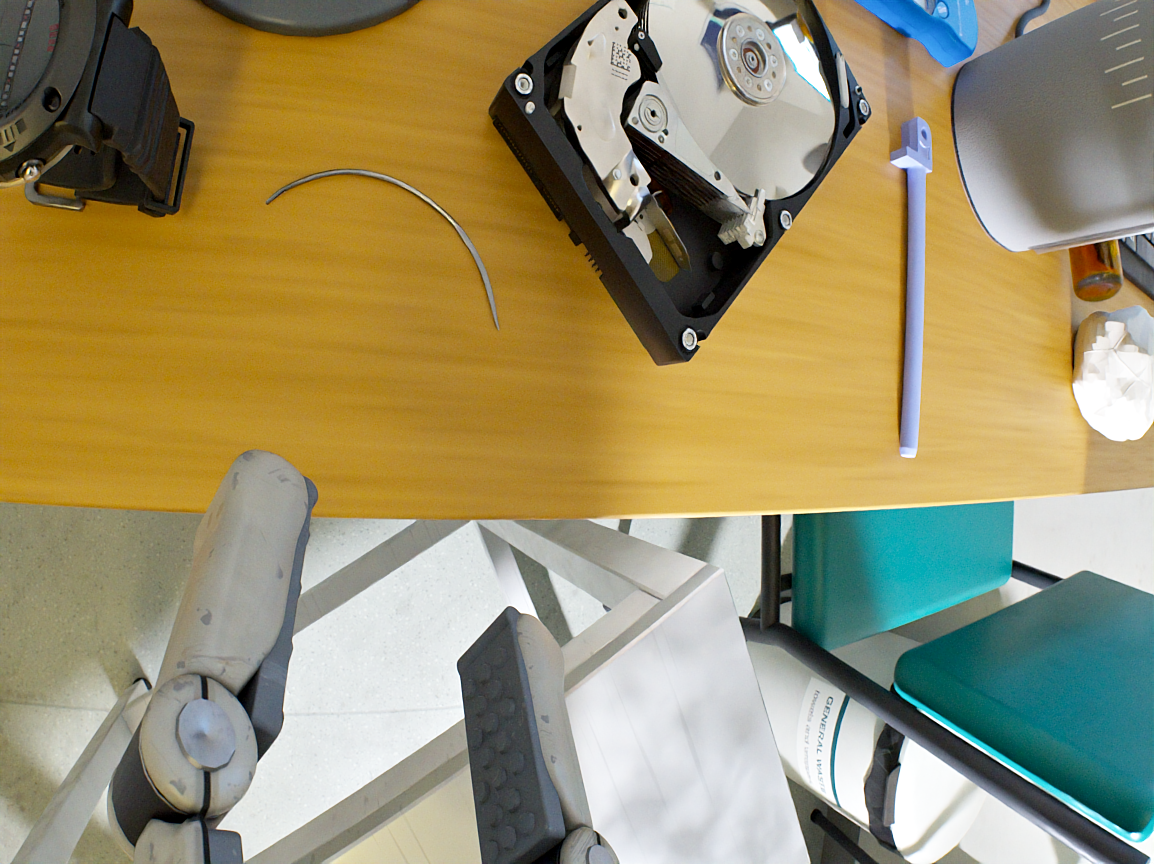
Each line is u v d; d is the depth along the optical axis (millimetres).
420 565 939
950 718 449
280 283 193
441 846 282
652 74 220
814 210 274
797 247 270
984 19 339
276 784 853
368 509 204
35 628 726
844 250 281
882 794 763
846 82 250
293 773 863
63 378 167
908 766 740
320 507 198
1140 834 286
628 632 330
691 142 221
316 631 881
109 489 173
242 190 188
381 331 205
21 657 715
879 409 289
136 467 176
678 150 219
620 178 212
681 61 222
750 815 349
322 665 883
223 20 184
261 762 846
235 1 178
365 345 203
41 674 726
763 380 262
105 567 769
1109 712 376
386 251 206
